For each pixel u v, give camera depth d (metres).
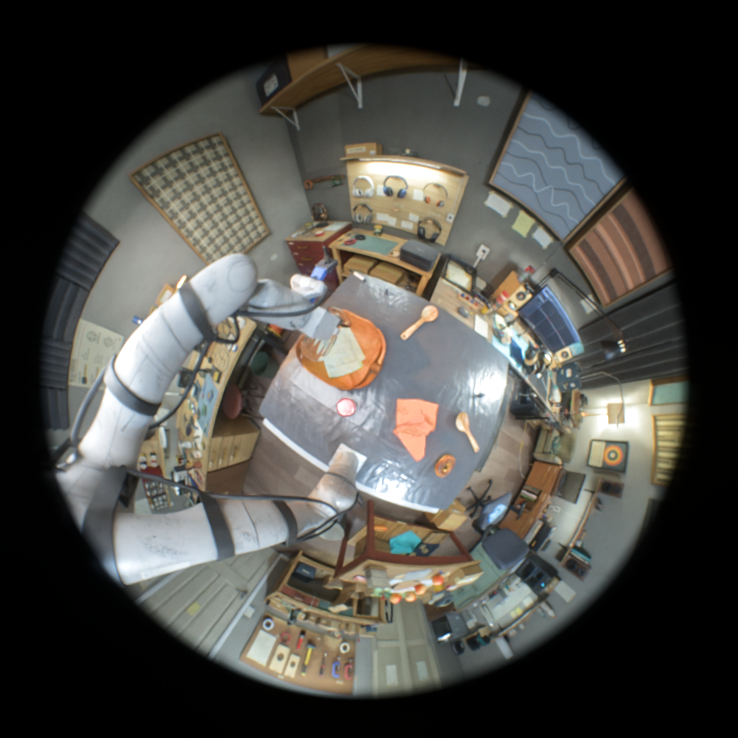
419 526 0.827
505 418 1.252
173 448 0.434
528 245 0.273
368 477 0.532
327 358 0.628
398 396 0.605
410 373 0.624
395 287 0.729
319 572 0.607
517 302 0.571
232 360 0.667
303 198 0.671
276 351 1.531
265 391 1.433
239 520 0.064
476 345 0.644
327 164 0.305
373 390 0.614
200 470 0.485
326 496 0.231
